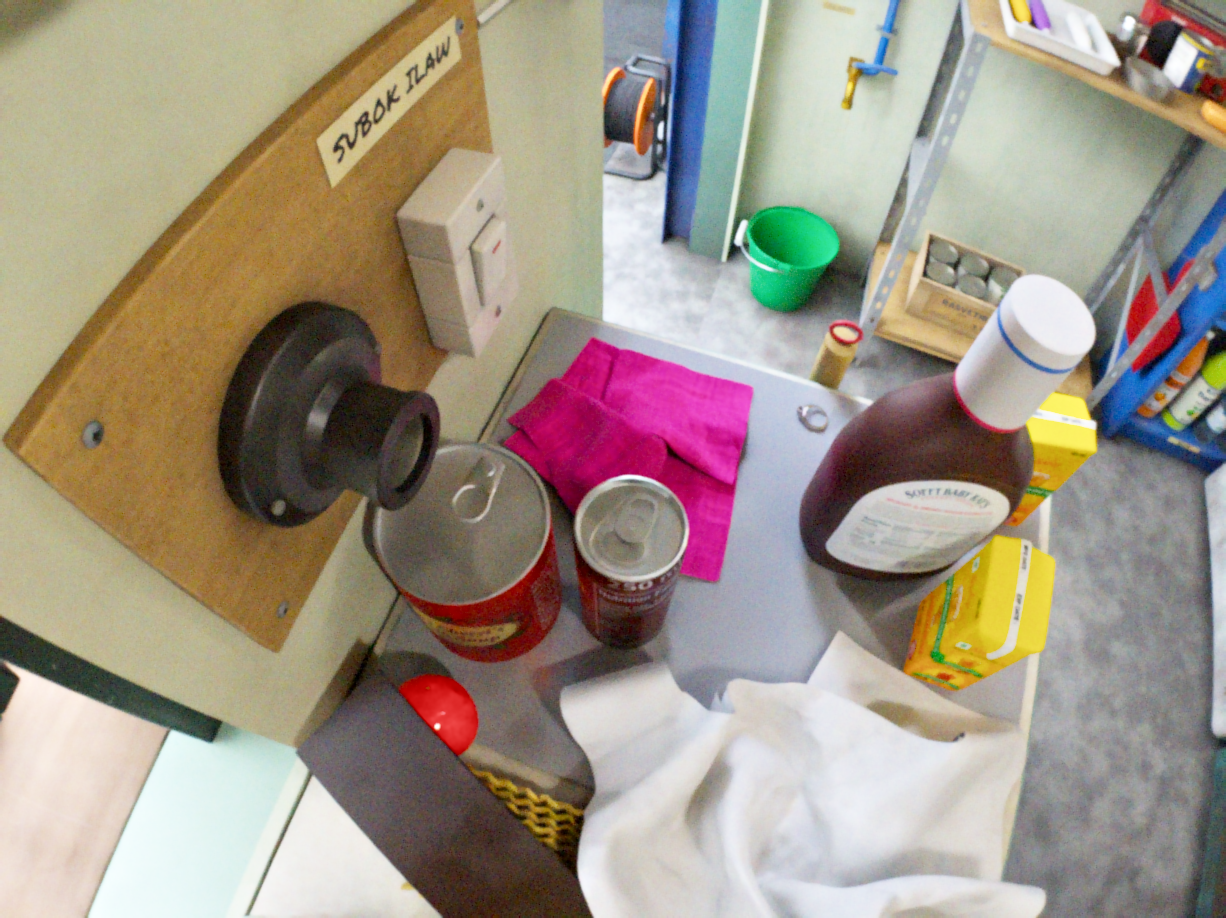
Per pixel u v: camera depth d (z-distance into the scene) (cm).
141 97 15.4
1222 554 129.8
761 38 128.3
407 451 26.6
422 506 34.6
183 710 34.8
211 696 27.0
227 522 23.7
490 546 33.5
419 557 33.2
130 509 18.7
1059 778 116.0
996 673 40.0
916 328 154.1
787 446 48.7
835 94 142.1
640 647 41.7
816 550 41.8
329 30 21.5
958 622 34.2
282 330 22.5
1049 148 128.9
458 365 43.0
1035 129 127.0
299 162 21.3
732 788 34.3
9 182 12.5
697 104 153.5
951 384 29.6
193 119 17.5
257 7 17.9
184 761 37.6
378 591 41.4
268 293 22.2
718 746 34.1
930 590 43.0
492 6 30.0
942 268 149.1
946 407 29.9
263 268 21.6
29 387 15.1
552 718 39.5
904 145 145.6
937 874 33.6
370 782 33.0
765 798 35.3
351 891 34.3
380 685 33.7
